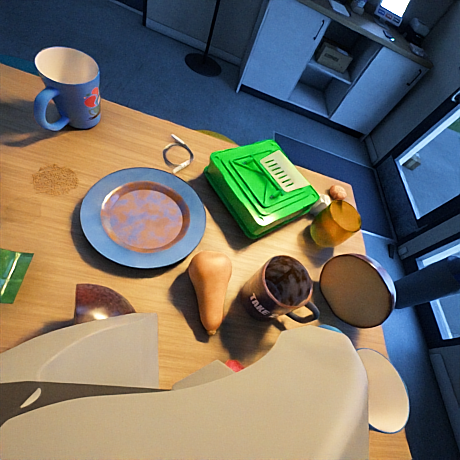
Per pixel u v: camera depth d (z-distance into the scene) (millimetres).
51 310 342
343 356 73
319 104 2860
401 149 2491
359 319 449
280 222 514
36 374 59
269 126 2513
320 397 51
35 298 343
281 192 495
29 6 2205
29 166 434
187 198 489
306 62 2347
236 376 58
